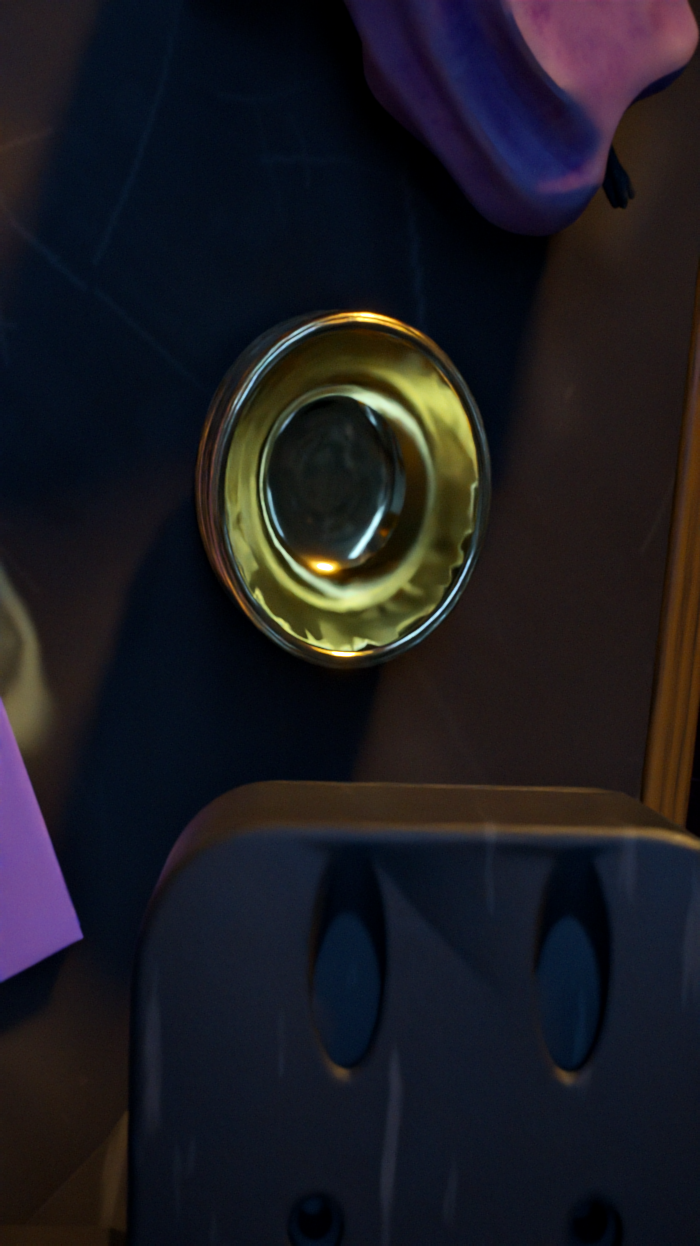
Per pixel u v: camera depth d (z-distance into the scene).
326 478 0.452
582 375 0.488
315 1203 0.134
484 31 0.406
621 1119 0.128
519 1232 0.127
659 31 0.417
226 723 0.478
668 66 0.420
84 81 0.448
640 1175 0.128
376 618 0.443
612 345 0.489
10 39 0.442
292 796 0.141
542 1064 0.127
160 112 0.453
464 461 0.438
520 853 0.127
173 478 0.466
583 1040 0.129
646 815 0.137
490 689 0.494
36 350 0.454
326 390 0.447
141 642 0.470
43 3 0.443
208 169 0.458
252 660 0.477
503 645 0.493
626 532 0.497
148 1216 0.126
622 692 0.504
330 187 0.466
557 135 0.417
